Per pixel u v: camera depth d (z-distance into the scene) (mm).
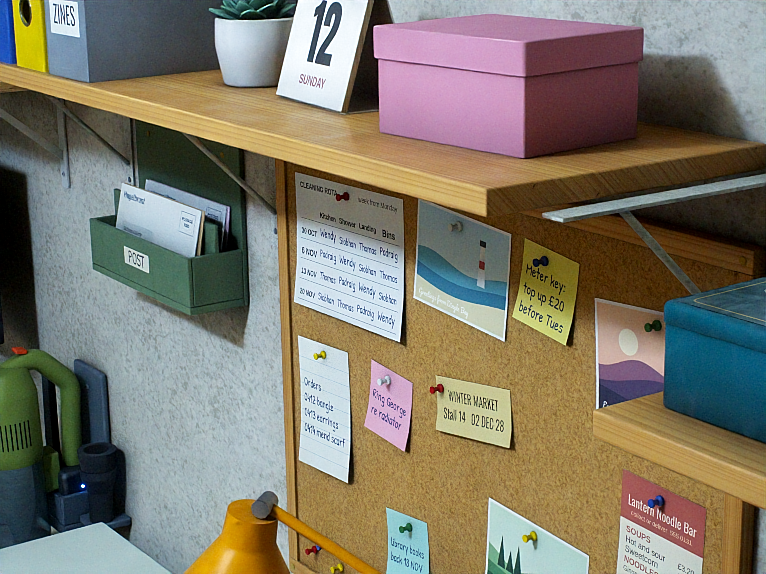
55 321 2482
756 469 943
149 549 2318
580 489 1439
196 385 2098
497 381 1517
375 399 1703
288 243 1806
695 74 1254
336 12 1400
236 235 1920
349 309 1707
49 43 1654
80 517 2362
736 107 1224
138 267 1992
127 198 2066
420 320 1610
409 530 1685
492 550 1568
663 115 1291
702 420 1021
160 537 2278
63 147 2330
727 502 1277
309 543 1882
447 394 1590
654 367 1328
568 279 1404
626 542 1396
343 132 1283
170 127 1432
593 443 1413
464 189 1077
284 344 1846
